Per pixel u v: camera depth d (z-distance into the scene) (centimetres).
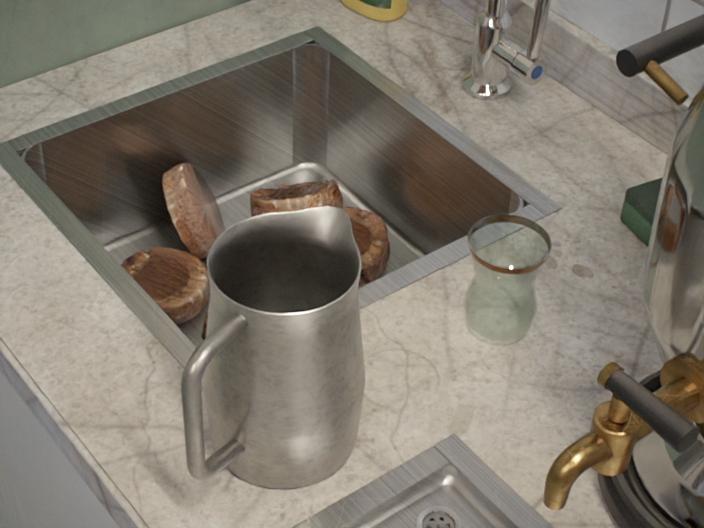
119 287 106.6
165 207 135.3
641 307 107.2
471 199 123.6
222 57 132.2
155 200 133.8
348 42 135.0
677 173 74.9
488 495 92.2
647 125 123.1
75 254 109.7
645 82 121.2
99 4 129.3
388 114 129.4
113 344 102.1
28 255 109.4
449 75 131.2
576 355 102.9
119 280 107.2
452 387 100.0
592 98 127.8
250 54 132.4
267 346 83.4
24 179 116.4
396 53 133.8
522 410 98.5
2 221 112.4
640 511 88.2
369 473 93.6
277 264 91.5
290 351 83.6
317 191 133.0
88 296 106.0
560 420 97.9
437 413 98.0
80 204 127.9
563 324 105.5
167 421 96.5
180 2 135.3
